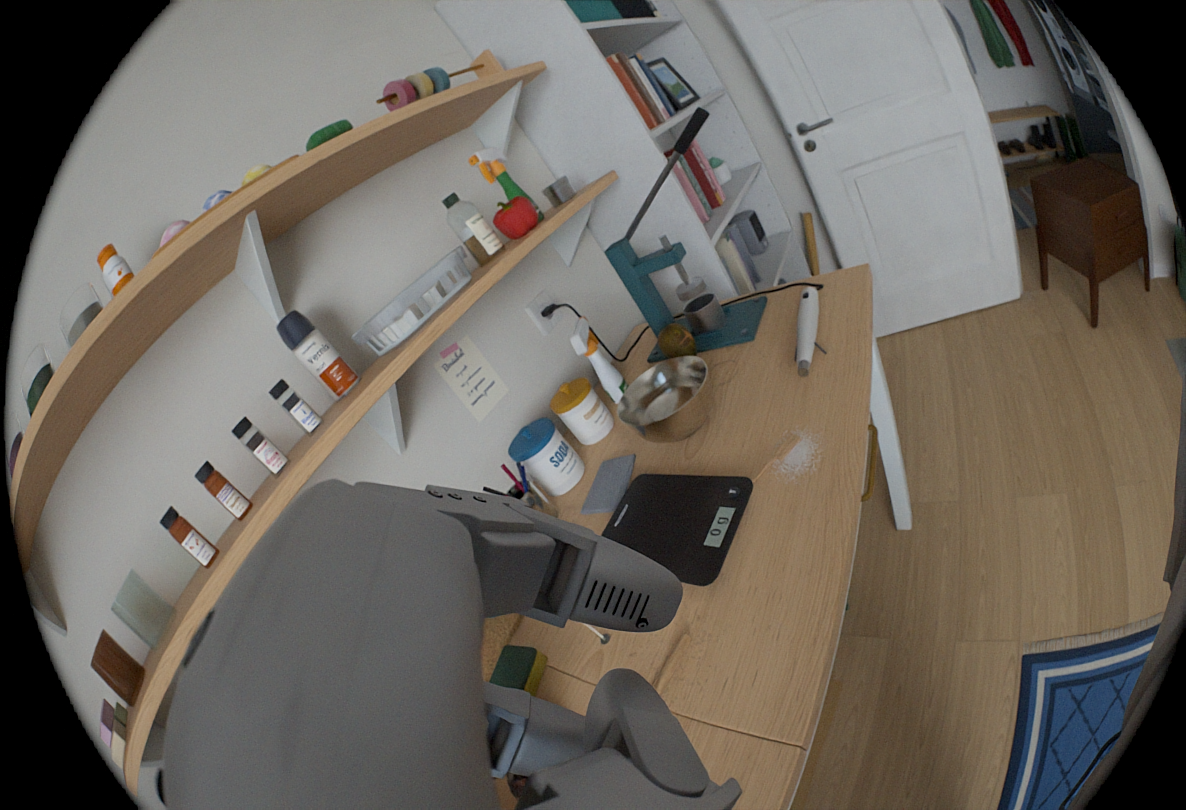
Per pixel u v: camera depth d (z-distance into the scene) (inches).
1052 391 47.59
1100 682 21.45
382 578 1.98
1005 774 23.53
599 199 43.96
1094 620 26.70
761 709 15.25
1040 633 31.04
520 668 21.70
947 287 66.62
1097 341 45.44
